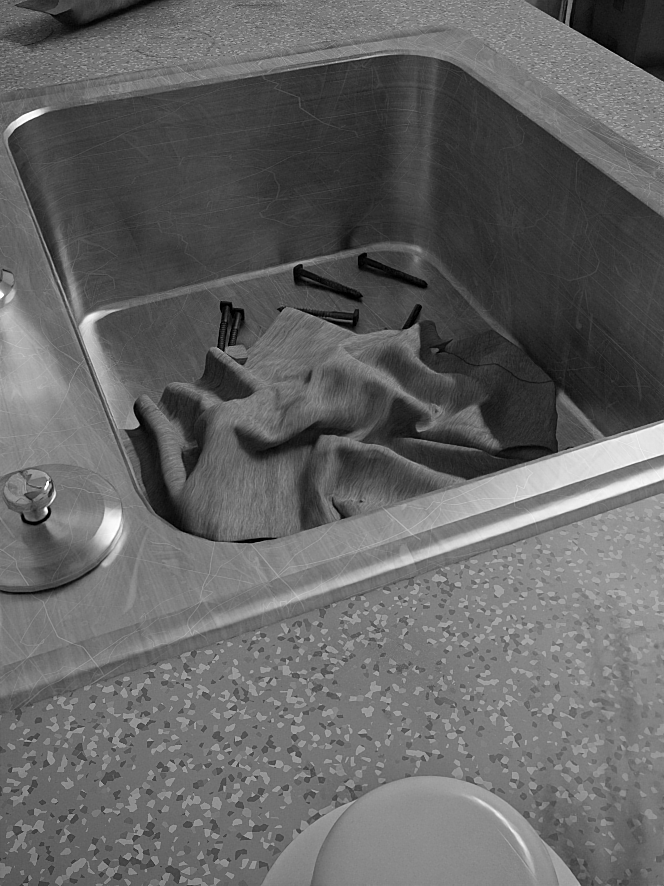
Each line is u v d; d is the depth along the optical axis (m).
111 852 0.300
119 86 0.736
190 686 0.344
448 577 0.381
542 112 0.697
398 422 0.685
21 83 0.749
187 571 0.381
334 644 0.357
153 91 0.734
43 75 0.760
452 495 0.411
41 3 0.815
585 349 0.694
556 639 0.358
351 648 0.356
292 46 0.802
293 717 0.335
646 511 0.406
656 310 0.615
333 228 0.862
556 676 0.346
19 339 0.495
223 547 0.390
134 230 0.791
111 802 0.312
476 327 0.797
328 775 0.319
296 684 0.345
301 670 0.349
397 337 0.719
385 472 0.644
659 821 0.306
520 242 0.742
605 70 0.761
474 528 0.394
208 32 0.828
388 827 0.072
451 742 0.327
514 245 0.751
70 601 0.370
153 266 0.815
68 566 0.375
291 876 0.083
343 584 0.374
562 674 0.347
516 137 0.717
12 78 0.756
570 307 0.700
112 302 0.818
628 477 0.416
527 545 0.393
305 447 0.669
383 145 0.834
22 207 0.598
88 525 0.389
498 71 0.754
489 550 0.391
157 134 0.753
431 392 0.702
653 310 0.617
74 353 0.486
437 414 0.696
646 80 0.746
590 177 0.647
